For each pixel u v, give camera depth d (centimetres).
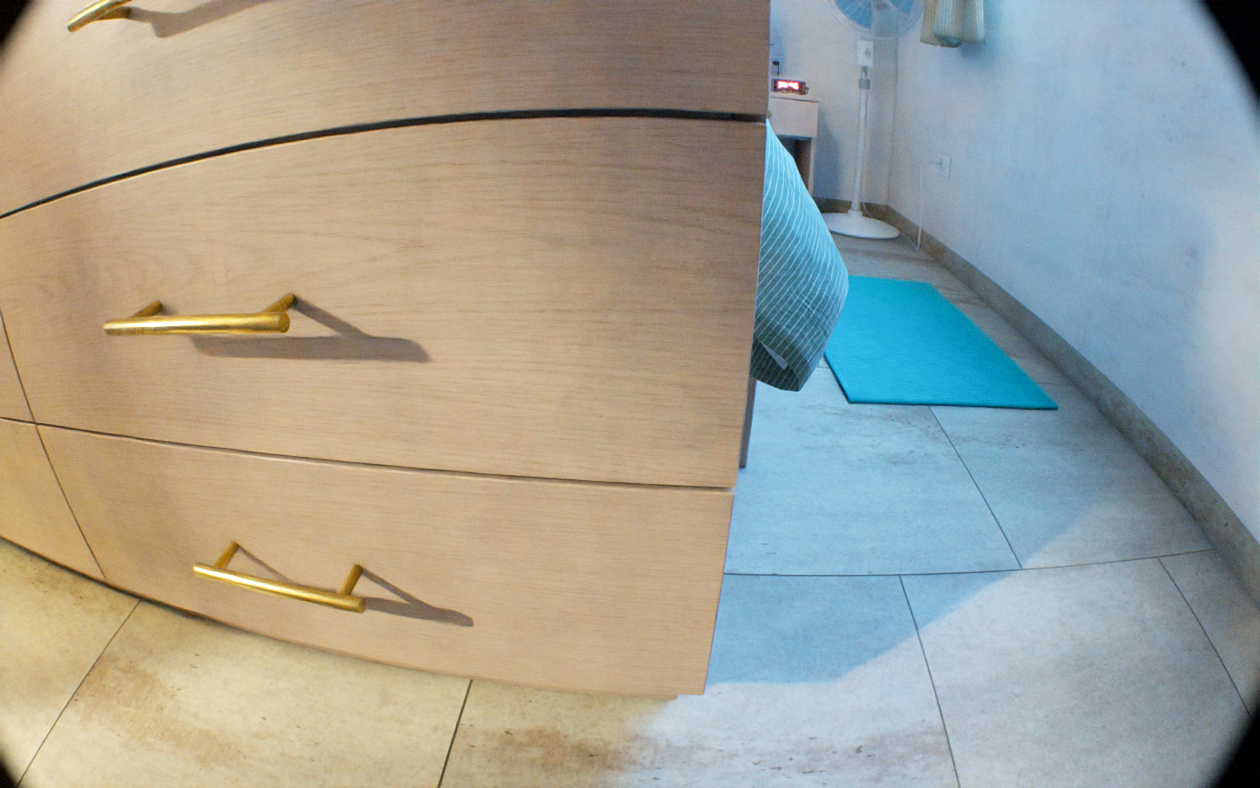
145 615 61.0
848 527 80.8
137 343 37.8
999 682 55.3
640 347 34.6
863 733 52.5
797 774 49.2
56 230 33.7
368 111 29.4
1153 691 48.2
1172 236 80.6
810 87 240.3
